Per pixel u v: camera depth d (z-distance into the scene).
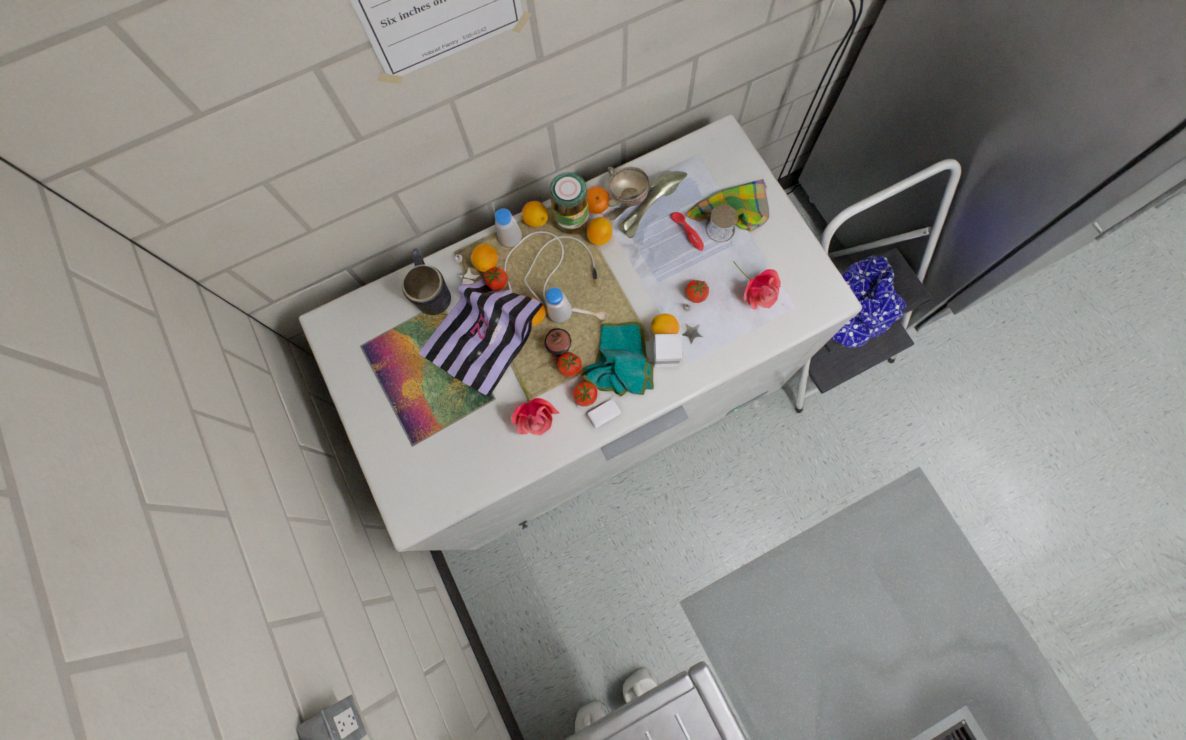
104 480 0.855
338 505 1.595
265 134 1.172
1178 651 2.154
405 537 1.441
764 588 2.216
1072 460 2.325
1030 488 2.301
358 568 1.524
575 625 2.194
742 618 2.191
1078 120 1.351
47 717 0.622
